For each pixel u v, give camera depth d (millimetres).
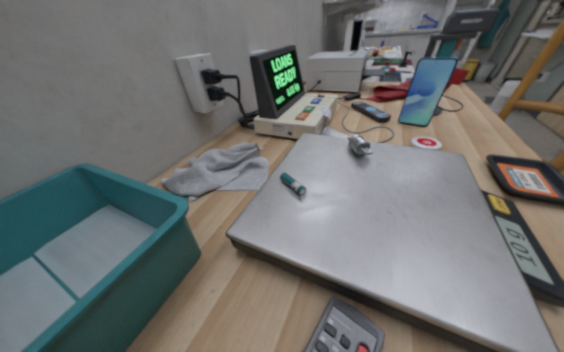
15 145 244
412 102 494
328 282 199
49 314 188
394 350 175
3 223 235
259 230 236
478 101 625
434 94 461
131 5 318
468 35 448
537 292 184
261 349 183
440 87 447
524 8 3057
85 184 298
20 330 207
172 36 390
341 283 184
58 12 251
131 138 363
